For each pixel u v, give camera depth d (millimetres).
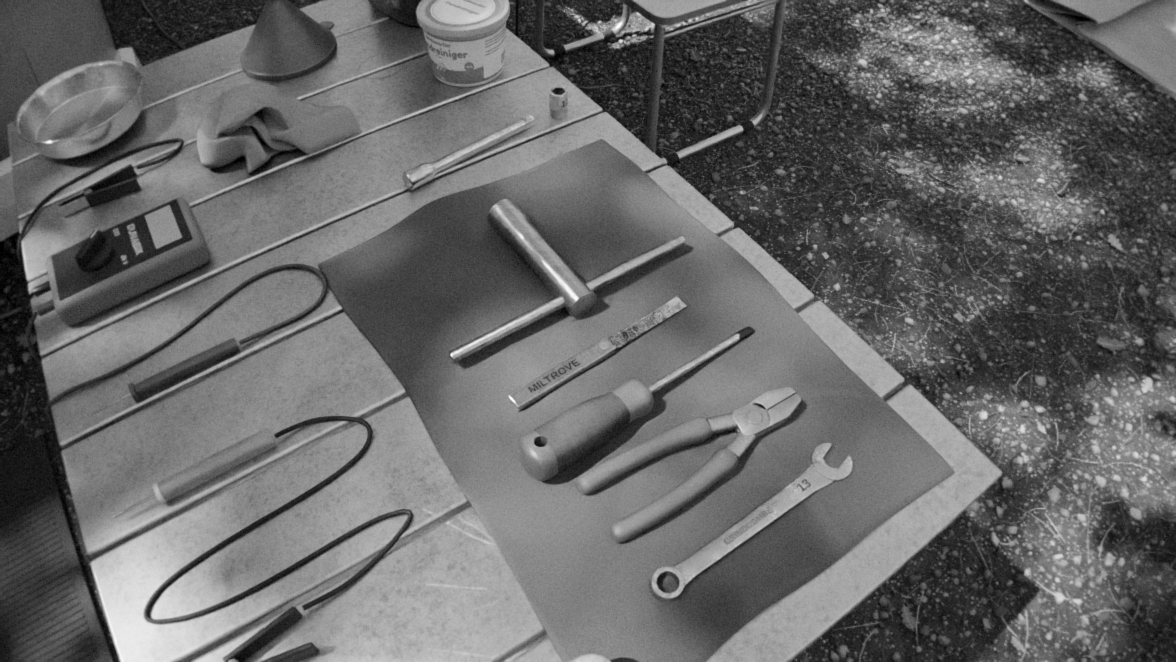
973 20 2258
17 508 1132
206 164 704
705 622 452
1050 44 2184
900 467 523
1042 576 1121
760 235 1591
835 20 2188
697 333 596
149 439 525
